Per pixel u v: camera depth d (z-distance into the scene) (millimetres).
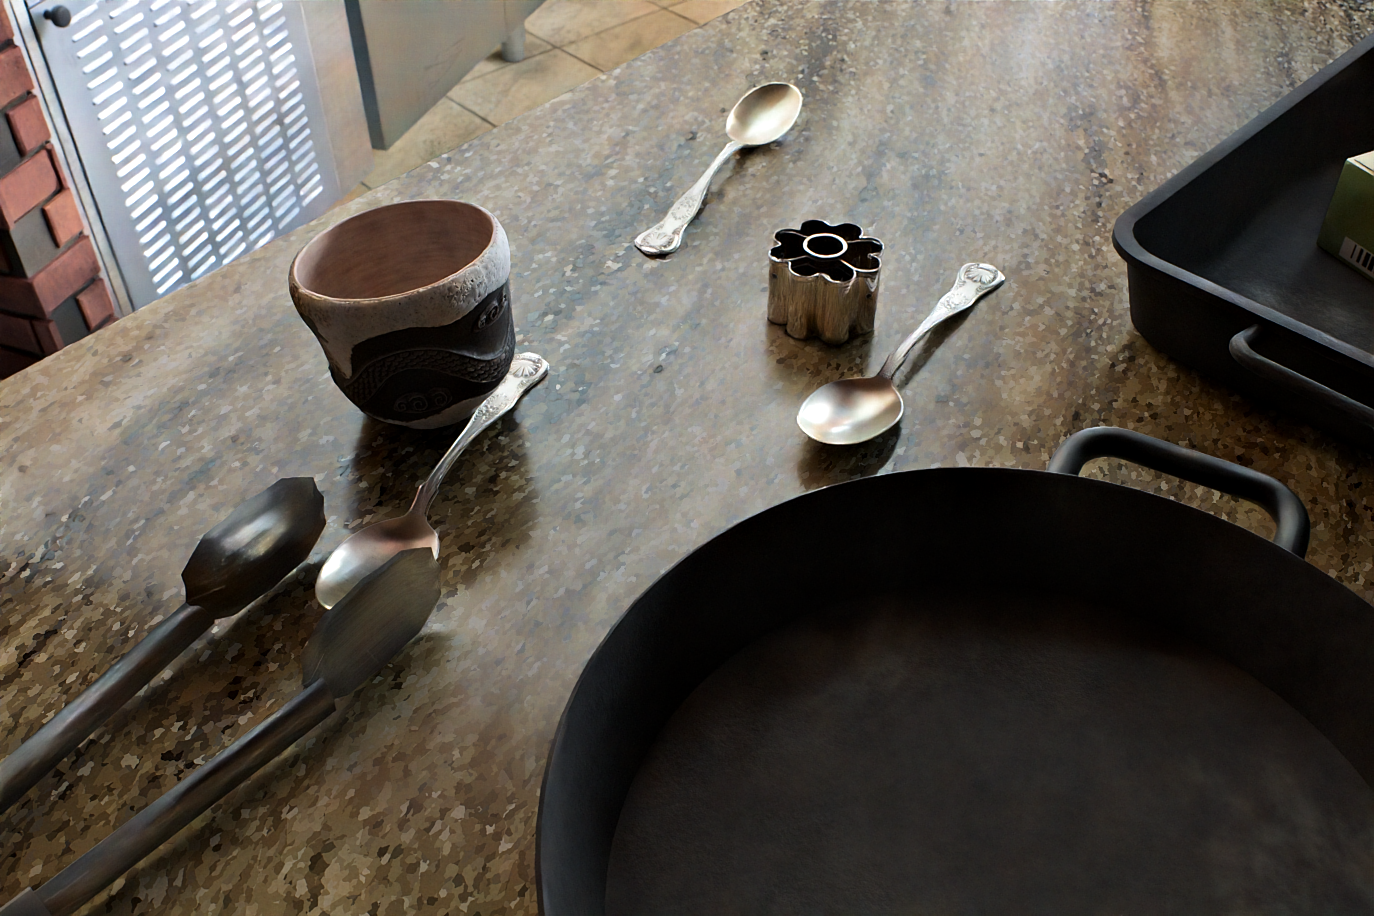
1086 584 393
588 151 612
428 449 456
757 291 526
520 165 603
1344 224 527
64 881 314
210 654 388
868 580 395
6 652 389
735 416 468
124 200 1526
